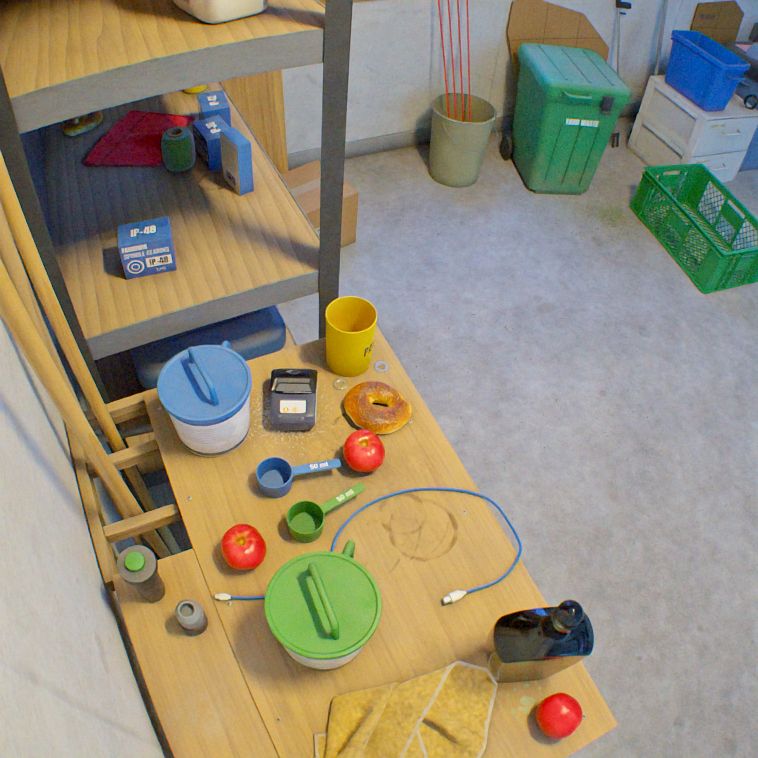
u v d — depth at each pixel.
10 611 0.444
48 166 1.299
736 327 2.517
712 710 1.572
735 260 2.516
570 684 0.832
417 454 1.050
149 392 1.088
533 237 2.740
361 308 1.103
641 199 2.855
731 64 2.664
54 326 0.881
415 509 0.991
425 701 0.790
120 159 1.309
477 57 2.836
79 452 1.030
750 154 3.211
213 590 0.891
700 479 2.056
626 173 3.138
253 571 0.914
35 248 0.785
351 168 2.955
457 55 2.786
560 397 2.230
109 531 0.954
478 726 0.790
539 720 0.773
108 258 1.123
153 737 0.768
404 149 3.083
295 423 1.034
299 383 1.066
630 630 1.733
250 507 0.975
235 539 0.884
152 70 0.721
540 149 2.721
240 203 1.231
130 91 0.730
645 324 2.477
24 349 0.575
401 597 0.905
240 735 0.769
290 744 0.767
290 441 1.050
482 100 2.766
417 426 1.082
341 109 0.889
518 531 1.918
